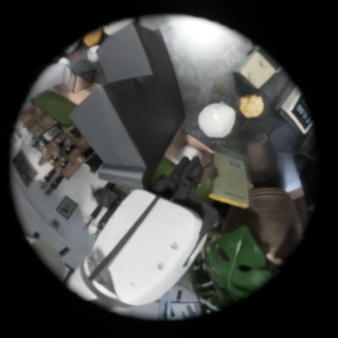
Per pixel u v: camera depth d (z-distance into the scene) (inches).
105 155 5.54
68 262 36.45
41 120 75.71
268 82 4.66
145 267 2.24
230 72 5.70
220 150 11.67
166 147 6.65
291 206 7.45
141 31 3.02
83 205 85.95
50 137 86.18
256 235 7.80
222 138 10.48
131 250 2.73
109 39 3.15
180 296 44.51
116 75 5.15
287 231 5.71
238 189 8.76
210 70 6.24
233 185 9.03
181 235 2.68
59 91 12.61
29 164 69.13
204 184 75.41
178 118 8.35
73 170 91.01
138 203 4.32
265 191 10.72
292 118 4.37
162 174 86.34
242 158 11.08
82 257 54.76
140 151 4.44
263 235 7.22
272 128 7.09
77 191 88.97
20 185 54.95
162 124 6.00
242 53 4.05
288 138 6.63
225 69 5.69
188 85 7.90
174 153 14.99
